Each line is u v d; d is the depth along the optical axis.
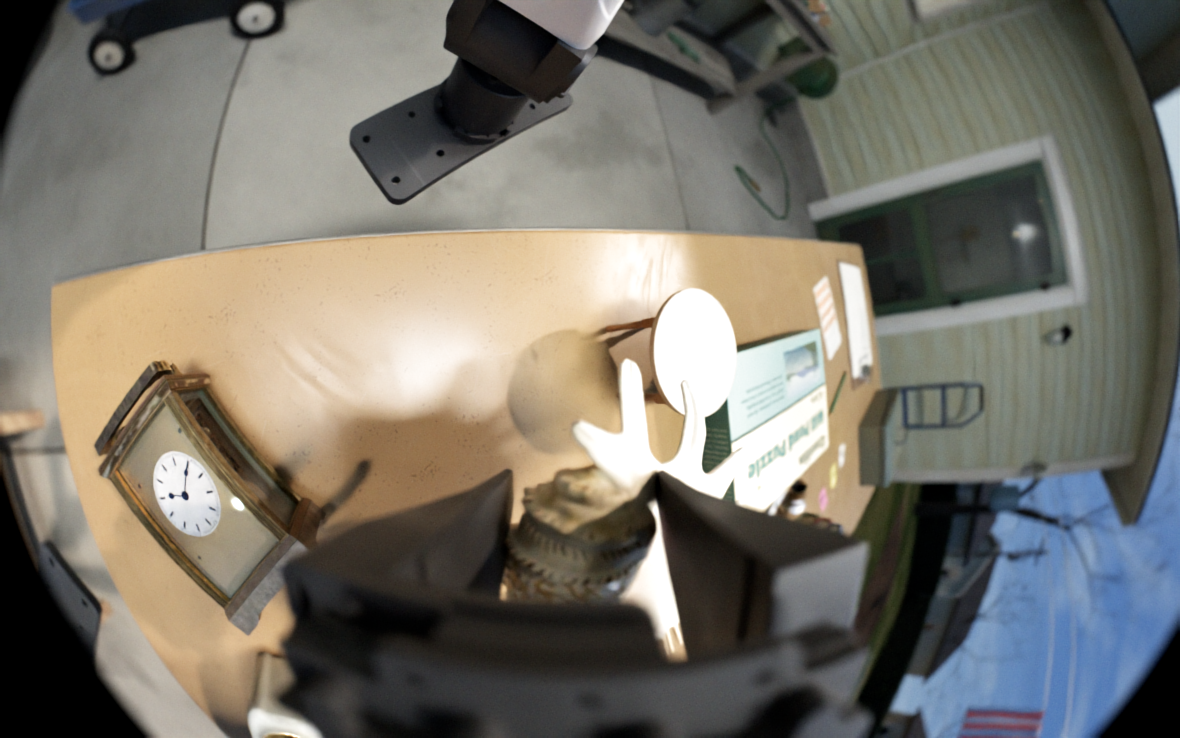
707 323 0.283
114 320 0.066
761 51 1.998
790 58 1.480
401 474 0.190
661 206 1.512
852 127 2.313
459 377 0.228
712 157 1.856
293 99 0.639
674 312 0.260
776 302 0.520
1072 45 0.674
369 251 0.199
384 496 0.179
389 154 0.203
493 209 1.031
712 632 0.058
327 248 0.181
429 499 0.197
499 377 0.246
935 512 5.862
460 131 0.230
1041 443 1.299
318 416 0.163
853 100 2.256
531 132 1.151
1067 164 1.036
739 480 0.325
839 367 0.683
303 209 0.672
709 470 0.344
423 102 0.221
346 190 0.753
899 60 1.863
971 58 1.409
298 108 0.652
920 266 2.110
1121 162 0.638
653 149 1.545
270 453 0.137
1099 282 0.951
